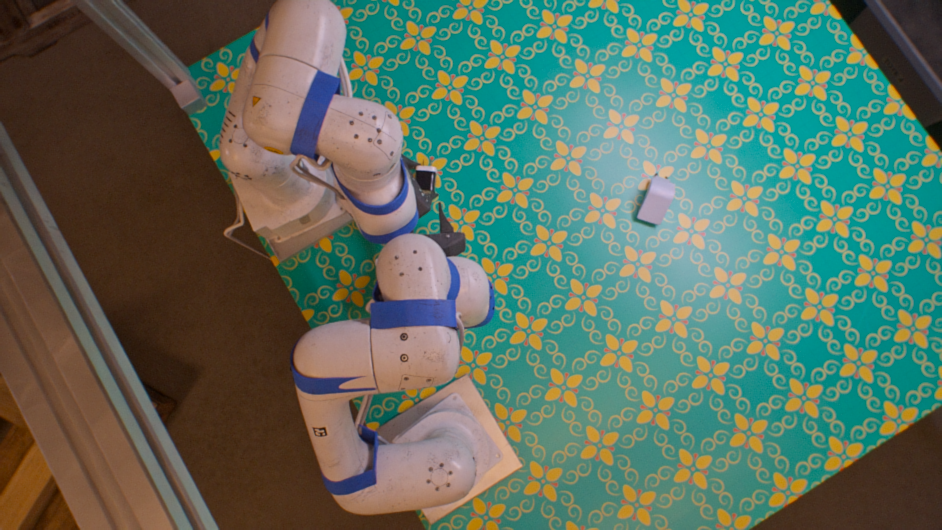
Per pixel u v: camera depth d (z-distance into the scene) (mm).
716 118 1151
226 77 1169
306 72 675
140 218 2068
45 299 335
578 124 1151
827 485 1940
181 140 2102
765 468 1069
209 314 2025
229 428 1977
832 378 1088
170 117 2113
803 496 1936
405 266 689
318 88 676
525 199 1134
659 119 1151
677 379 1090
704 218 1126
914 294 1106
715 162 1140
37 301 335
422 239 710
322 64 687
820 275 1111
